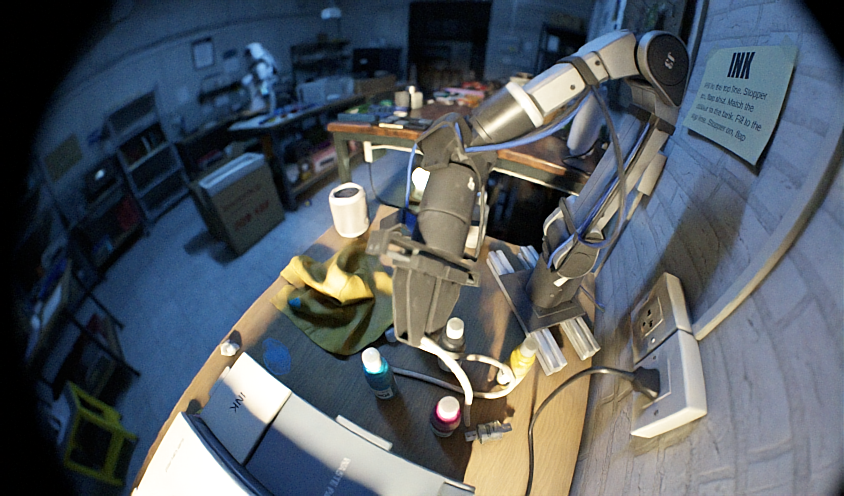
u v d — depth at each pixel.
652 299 0.255
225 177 1.191
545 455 0.304
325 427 0.205
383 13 2.956
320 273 0.471
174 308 1.132
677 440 0.149
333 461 0.184
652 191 0.366
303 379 0.350
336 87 1.730
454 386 0.366
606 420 0.295
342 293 0.403
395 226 0.289
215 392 0.198
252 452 0.172
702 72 0.187
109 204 0.982
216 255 1.506
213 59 1.675
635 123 0.223
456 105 0.922
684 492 0.106
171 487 0.090
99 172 0.826
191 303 1.190
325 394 0.340
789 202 0.080
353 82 1.873
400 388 0.364
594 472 0.252
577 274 0.358
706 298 0.183
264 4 1.751
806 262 0.064
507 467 0.293
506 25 2.682
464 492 0.183
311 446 0.189
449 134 0.243
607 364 0.370
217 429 0.171
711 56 0.151
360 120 0.688
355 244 0.553
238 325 0.391
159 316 1.059
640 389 0.186
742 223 0.141
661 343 0.212
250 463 0.161
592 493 0.227
